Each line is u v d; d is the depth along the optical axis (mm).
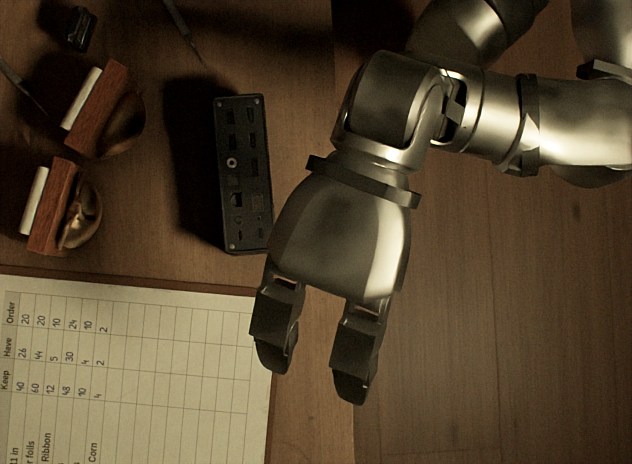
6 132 1135
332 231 772
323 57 1148
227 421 1124
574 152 820
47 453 1118
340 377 816
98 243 1133
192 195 1138
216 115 1052
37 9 1142
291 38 1148
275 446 1130
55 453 1118
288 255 779
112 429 1121
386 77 763
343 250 769
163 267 1134
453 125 854
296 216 779
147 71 1142
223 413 1125
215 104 1052
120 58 1142
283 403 1132
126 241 1134
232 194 1049
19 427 1118
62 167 1024
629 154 832
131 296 1127
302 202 779
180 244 1136
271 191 1050
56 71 1140
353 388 819
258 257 1137
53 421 1119
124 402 1122
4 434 1118
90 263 1132
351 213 769
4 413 1118
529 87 818
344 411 1133
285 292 799
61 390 1121
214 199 1138
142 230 1135
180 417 1123
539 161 822
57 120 1137
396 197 763
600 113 827
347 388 822
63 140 1137
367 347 784
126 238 1134
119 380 1123
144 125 1085
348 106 778
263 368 1128
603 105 829
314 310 1137
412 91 758
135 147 1138
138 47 1143
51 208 1022
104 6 1144
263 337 812
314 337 1135
